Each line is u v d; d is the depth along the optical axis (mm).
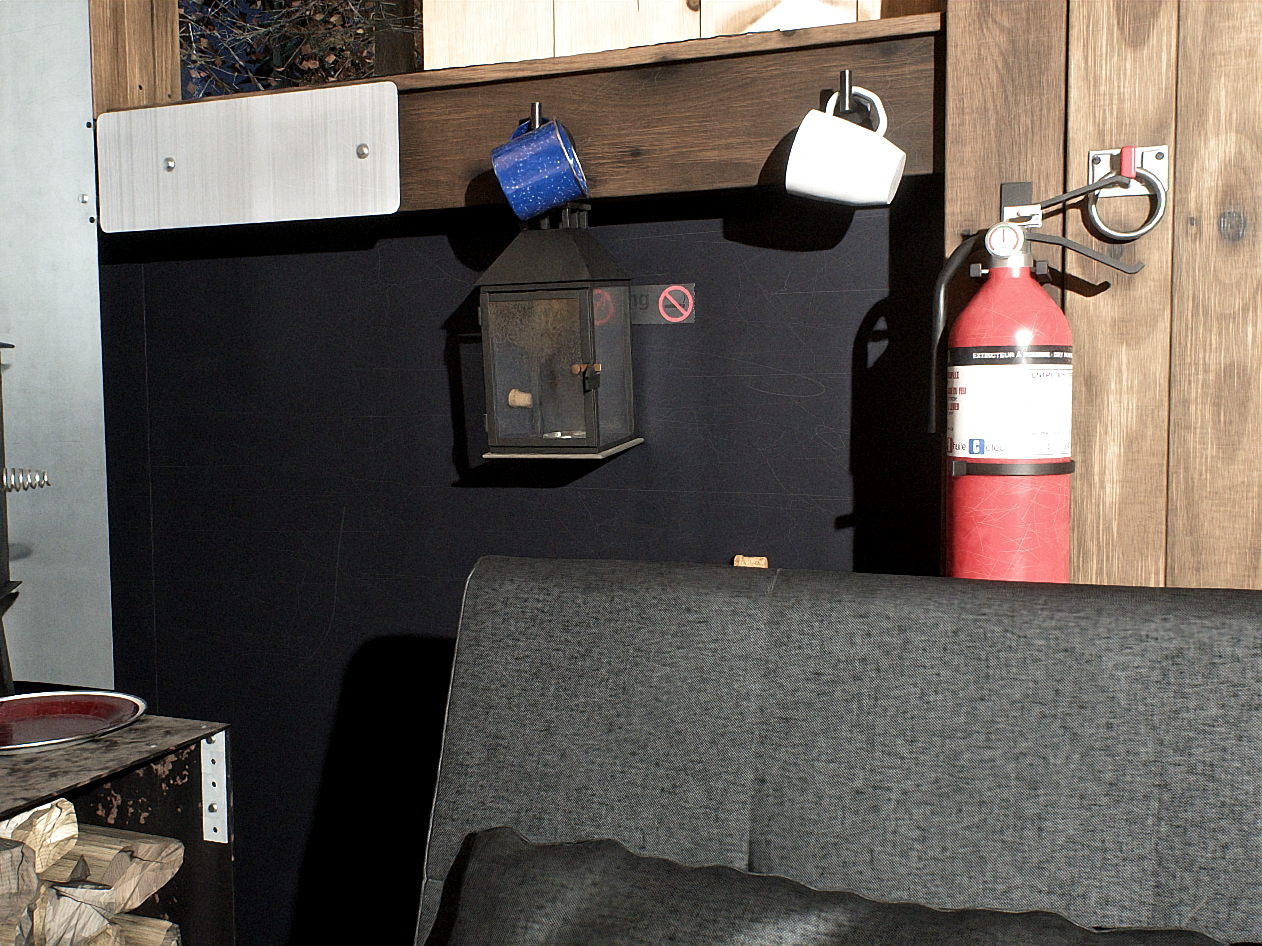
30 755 1353
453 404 1569
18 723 1477
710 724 893
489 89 1413
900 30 1230
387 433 1608
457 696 968
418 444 1592
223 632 1726
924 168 1242
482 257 1541
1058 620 828
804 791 859
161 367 1736
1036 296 1102
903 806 834
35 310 1638
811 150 1198
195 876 1504
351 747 1660
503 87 1406
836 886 839
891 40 1247
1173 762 782
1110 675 807
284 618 1687
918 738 839
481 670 966
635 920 782
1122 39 1141
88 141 1587
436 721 1609
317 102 1462
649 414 1473
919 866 823
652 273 1460
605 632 940
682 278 1447
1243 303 1153
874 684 859
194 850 1502
